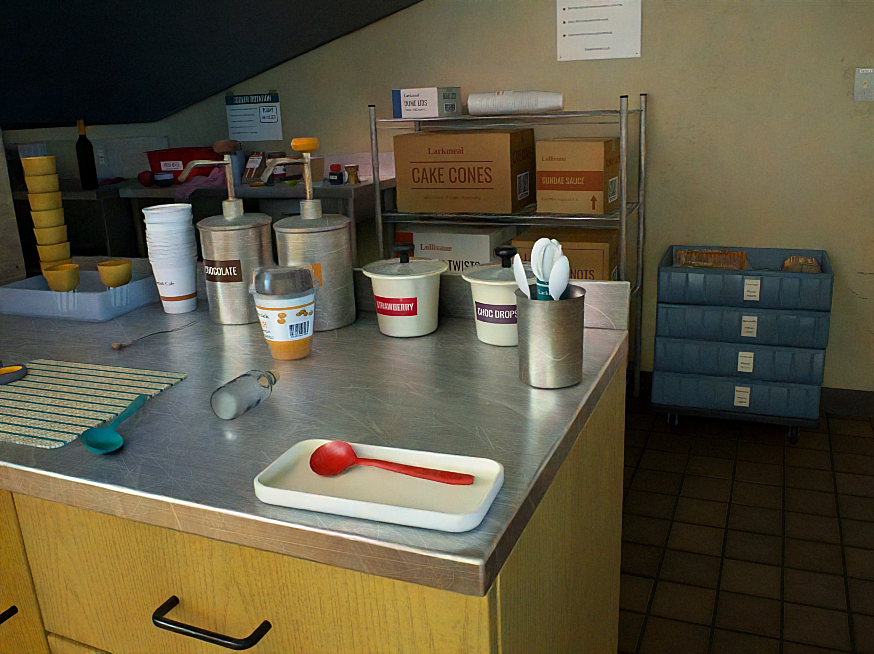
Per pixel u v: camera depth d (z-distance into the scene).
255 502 0.690
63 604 0.849
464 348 1.080
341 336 1.159
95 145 4.029
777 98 2.768
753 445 2.753
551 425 0.821
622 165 2.615
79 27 2.980
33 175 1.365
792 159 2.804
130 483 0.733
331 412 0.881
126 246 3.649
